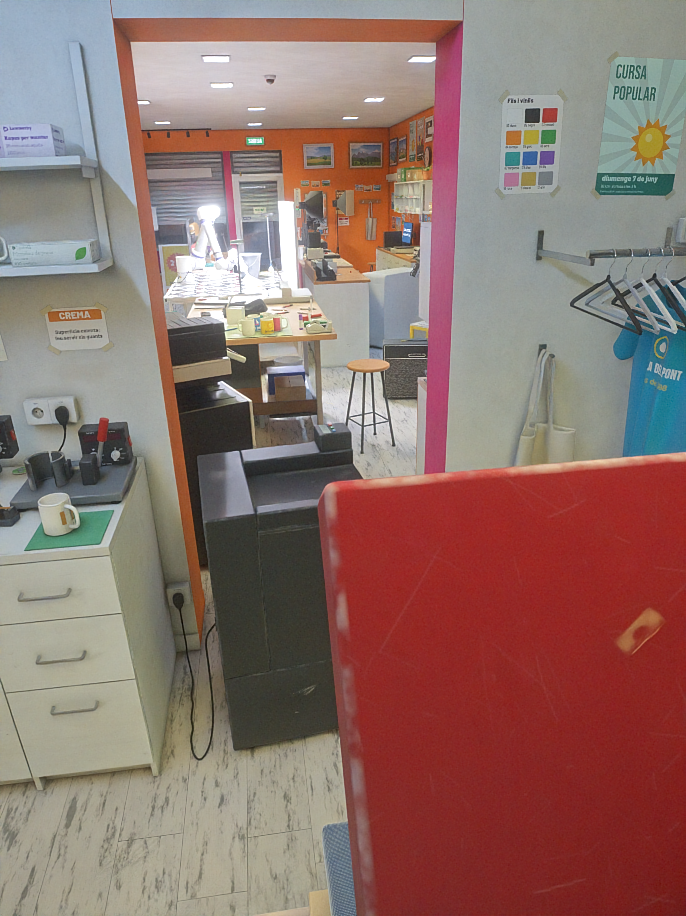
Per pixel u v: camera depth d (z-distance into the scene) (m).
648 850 0.262
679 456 0.303
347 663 0.266
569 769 0.265
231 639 1.898
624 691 0.275
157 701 2.132
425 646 0.270
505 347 2.303
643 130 2.069
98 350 2.093
